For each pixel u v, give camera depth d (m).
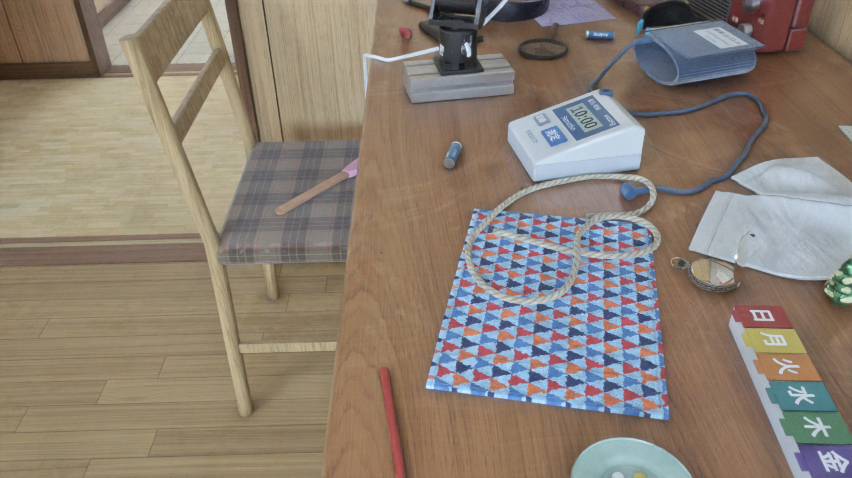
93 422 1.591
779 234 0.841
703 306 0.746
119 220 2.252
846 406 0.634
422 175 0.974
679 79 1.160
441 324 0.730
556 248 0.817
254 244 1.347
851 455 0.558
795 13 1.270
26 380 1.698
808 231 0.845
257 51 1.738
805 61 1.279
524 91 1.193
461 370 0.671
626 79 1.227
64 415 1.609
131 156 2.593
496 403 0.643
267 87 1.790
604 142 0.936
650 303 0.744
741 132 1.061
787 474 0.577
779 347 0.656
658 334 0.706
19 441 1.552
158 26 1.227
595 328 0.715
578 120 0.978
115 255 2.096
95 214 2.283
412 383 0.664
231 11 1.670
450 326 0.721
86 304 1.922
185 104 1.304
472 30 1.128
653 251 0.825
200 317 1.872
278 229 1.384
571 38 1.392
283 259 1.355
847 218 0.839
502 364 0.677
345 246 1.347
